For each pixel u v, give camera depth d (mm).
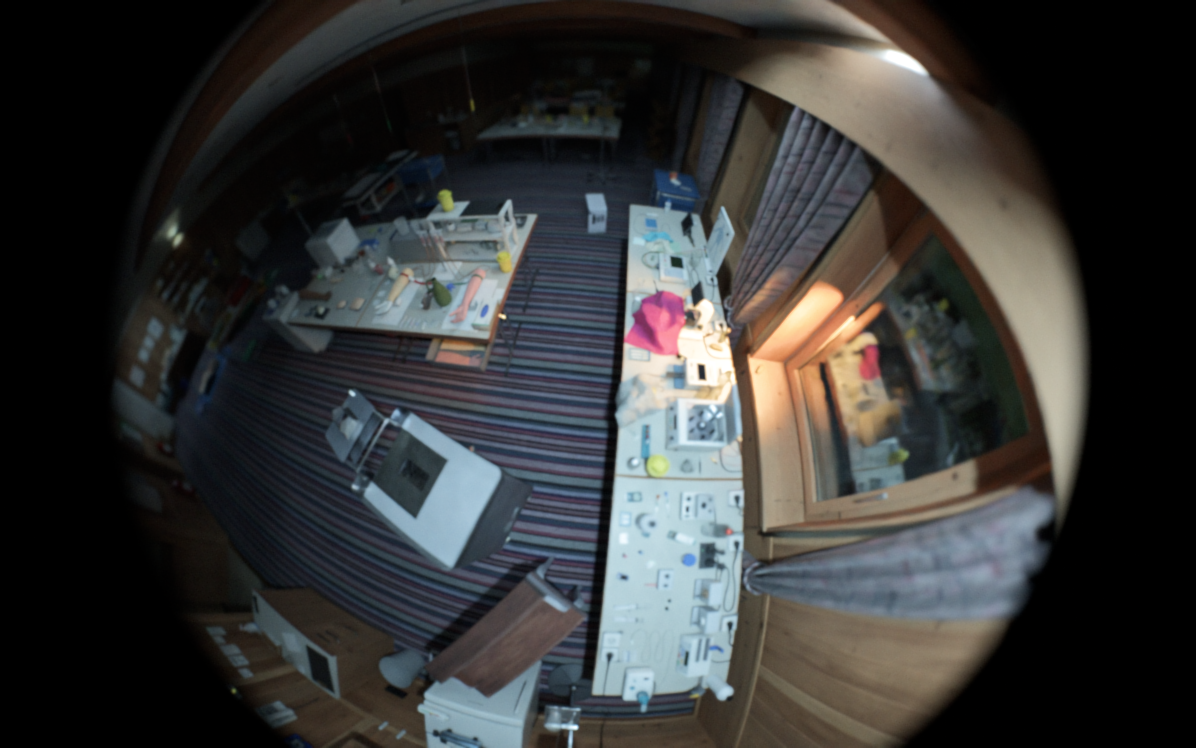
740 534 1284
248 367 2341
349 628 1008
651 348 1850
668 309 1879
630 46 7607
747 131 1866
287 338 2212
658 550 1266
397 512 1131
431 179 3237
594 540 1896
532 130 4083
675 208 2818
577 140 5533
